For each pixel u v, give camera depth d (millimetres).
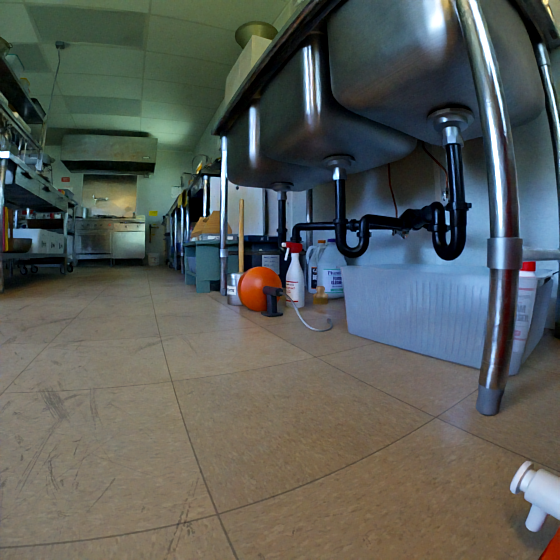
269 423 349
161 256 5953
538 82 460
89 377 440
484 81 293
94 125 4210
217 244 1643
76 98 3258
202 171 2125
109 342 649
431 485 213
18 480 178
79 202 5074
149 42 2434
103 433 289
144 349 620
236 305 1219
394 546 154
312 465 264
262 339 738
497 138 294
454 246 597
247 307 1110
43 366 453
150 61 2774
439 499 194
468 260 937
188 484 228
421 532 162
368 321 917
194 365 546
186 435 311
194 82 3360
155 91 3467
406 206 1194
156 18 2095
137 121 4330
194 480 234
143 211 5725
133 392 409
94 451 253
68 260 2929
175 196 6031
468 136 691
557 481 111
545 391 339
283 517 193
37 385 375
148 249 5815
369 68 506
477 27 283
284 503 210
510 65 390
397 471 242
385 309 1106
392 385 447
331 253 1406
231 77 2474
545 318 671
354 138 816
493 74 285
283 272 1854
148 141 4836
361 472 247
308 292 1642
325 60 715
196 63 2939
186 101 3859
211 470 252
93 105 3554
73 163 4788
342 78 579
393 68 467
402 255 1227
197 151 5644
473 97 487
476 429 289
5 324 699
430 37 373
